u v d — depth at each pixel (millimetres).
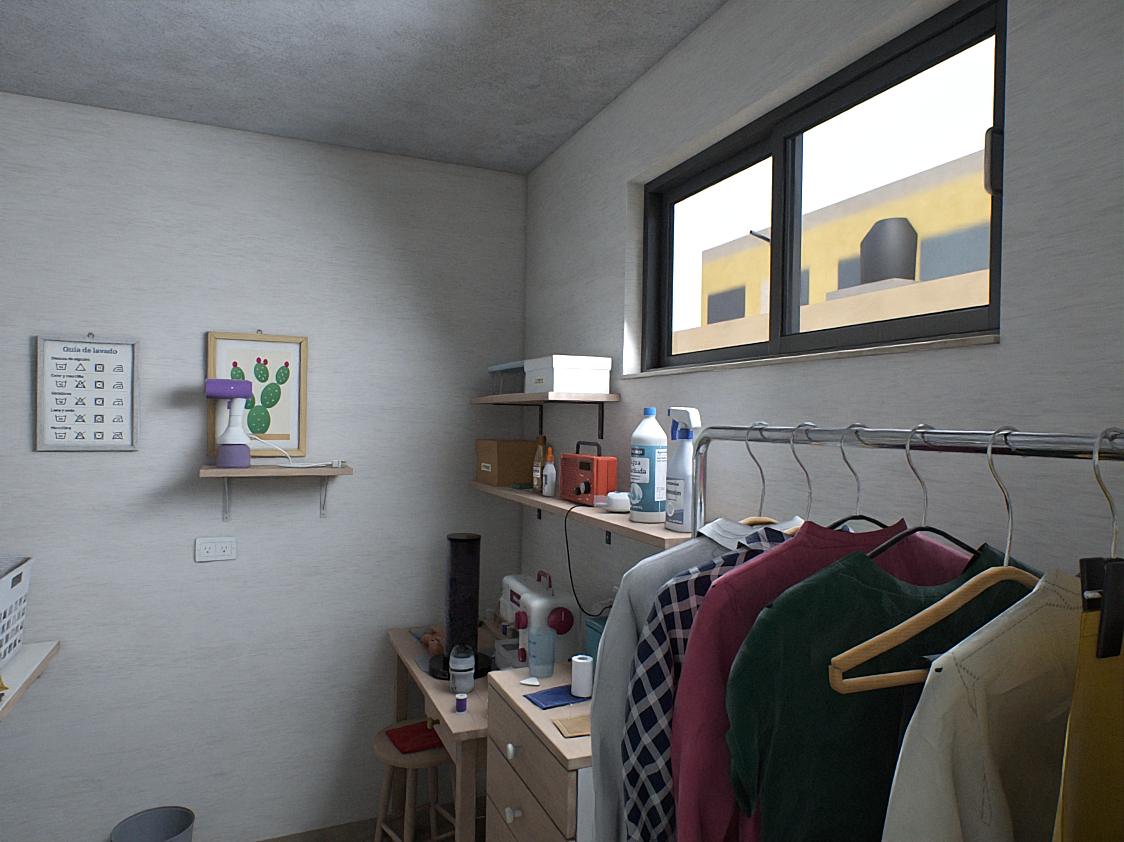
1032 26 975
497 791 1603
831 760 706
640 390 1933
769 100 1499
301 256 2442
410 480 2594
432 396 2622
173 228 2293
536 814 1388
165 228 2285
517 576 2120
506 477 2419
